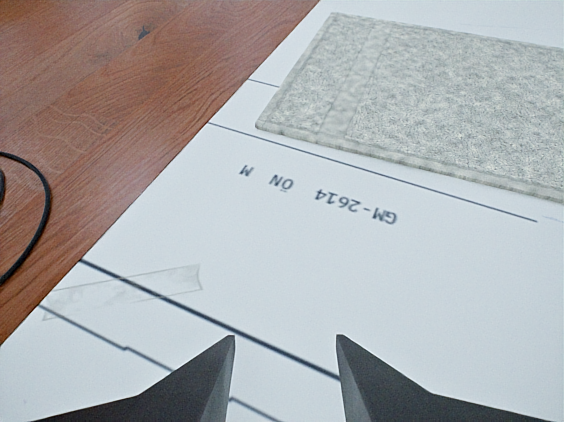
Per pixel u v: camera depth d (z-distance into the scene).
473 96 0.361
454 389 0.204
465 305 0.234
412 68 0.392
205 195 0.291
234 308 0.233
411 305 0.234
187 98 0.367
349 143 0.321
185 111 0.354
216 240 0.265
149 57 0.414
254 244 0.262
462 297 0.237
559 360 0.213
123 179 0.300
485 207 0.282
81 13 0.481
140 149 0.322
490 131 0.329
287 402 0.200
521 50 0.413
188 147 0.325
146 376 0.209
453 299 0.236
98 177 0.302
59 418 0.077
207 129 0.339
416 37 0.432
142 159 0.315
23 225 0.273
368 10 0.484
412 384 0.092
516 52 0.411
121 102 0.364
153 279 0.246
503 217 0.276
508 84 0.373
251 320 0.228
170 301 0.236
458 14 0.476
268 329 0.225
